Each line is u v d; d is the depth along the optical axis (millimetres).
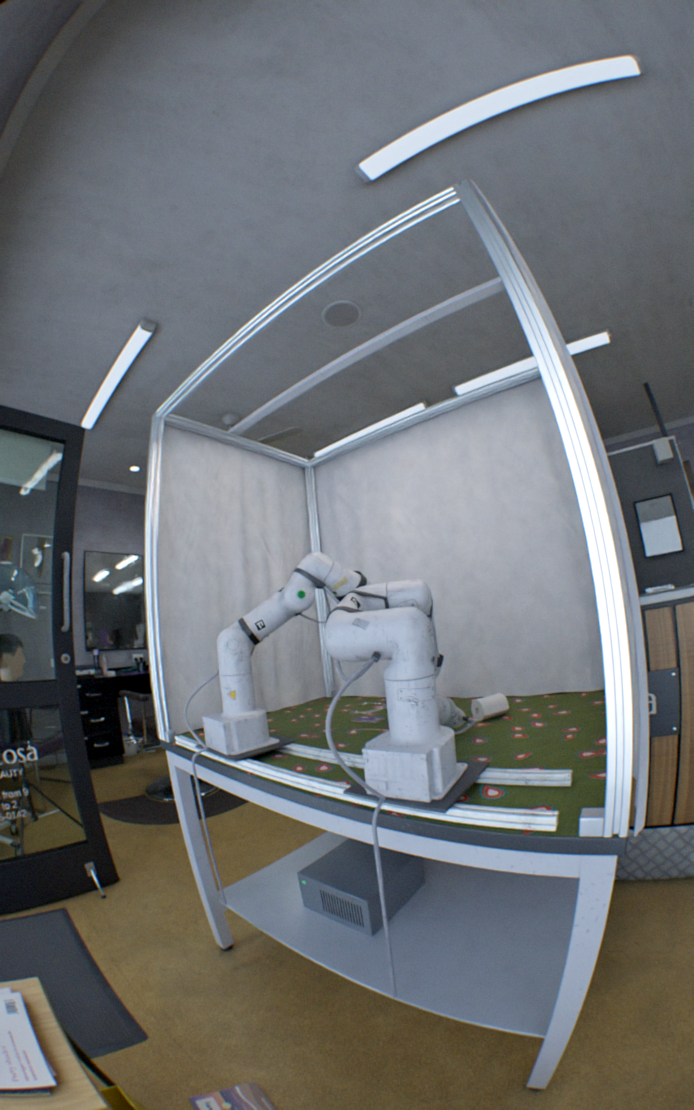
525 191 1025
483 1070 292
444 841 438
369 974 561
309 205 1119
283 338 1939
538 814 382
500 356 2237
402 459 1427
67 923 727
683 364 2103
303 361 2174
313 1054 397
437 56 470
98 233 980
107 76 335
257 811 1963
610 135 639
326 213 1169
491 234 444
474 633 1209
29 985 187
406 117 736
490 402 1219
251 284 1508
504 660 1140
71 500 1361
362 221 1226
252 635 963
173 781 919
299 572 927
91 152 610
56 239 912
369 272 1526
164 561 1094
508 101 592
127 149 664
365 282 1590
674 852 770
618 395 2667
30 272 1003
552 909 670
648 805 873
